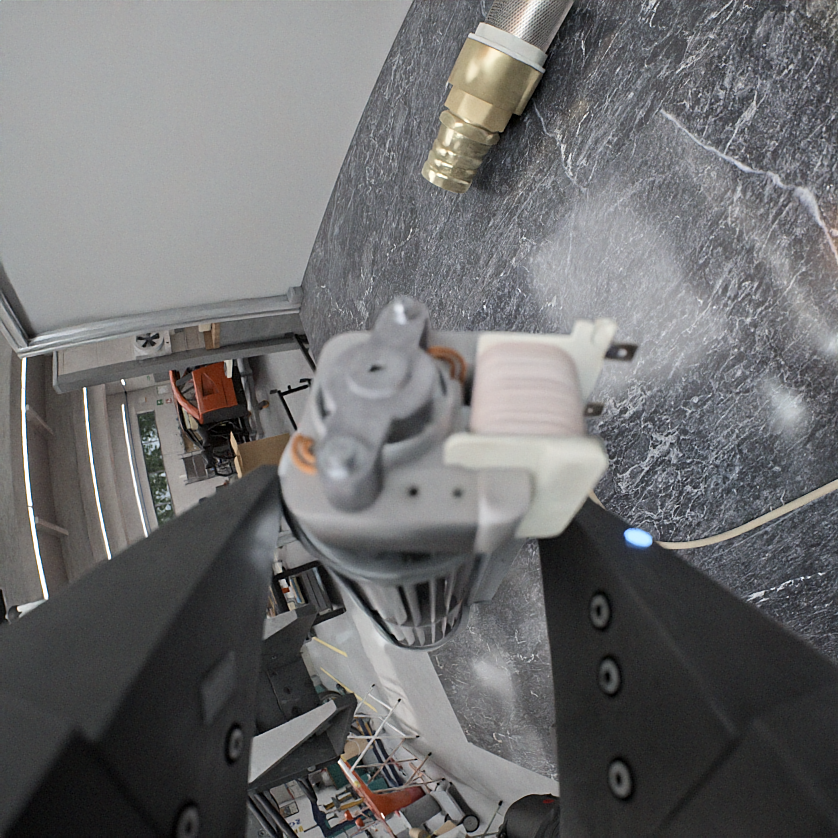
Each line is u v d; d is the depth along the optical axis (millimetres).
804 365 161
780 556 186
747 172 157
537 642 407
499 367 65
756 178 154
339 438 52
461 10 275
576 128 238
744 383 195
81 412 6576
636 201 222
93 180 365
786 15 99
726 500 216
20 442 2727
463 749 2716
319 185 566
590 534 70
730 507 214
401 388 60
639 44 173
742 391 197
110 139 331
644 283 237
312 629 7089
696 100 163
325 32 329
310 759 174
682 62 158
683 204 196
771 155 141
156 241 515
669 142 188
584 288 278
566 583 76
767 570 194
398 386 59
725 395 207
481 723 556
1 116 225
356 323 609
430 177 309
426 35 324
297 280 773
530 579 399
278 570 8886
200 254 588
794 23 98
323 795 6951
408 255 457
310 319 779
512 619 438
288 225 622
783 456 180
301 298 792
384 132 435
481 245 356
